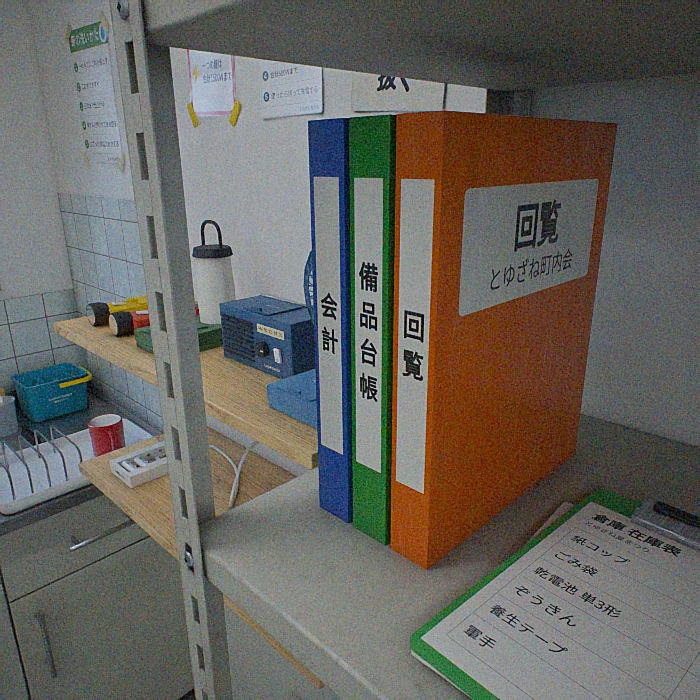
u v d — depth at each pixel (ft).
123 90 1.175
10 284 5.368
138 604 4.841
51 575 4.248
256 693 4.942
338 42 1.179
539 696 1.003
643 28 1.084
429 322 1.187
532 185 1.328
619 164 1.936
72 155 5.069
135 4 1.070
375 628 1.202
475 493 1.458
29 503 3.976
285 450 2.082
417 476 1.315
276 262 3.374
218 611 1.682
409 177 1.138
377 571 1.366
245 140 3.316
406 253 1.188
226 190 3.561
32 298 5.510
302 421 2.204
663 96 1.802
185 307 1.391
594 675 1.042
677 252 1.874
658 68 1.597
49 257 5.553
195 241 3.956
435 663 1.071
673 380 1.973
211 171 3.628
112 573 4.603
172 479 1.455
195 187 3.800
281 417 2.257
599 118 1.947
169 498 3.495
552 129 1.337
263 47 1.226
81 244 5.352
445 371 1.239
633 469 1.799
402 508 1.376
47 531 4.155
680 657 1.079
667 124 1.812
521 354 1.472
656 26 1.069
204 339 3.028
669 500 1.637
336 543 1.466
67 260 5.674
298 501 1.647
